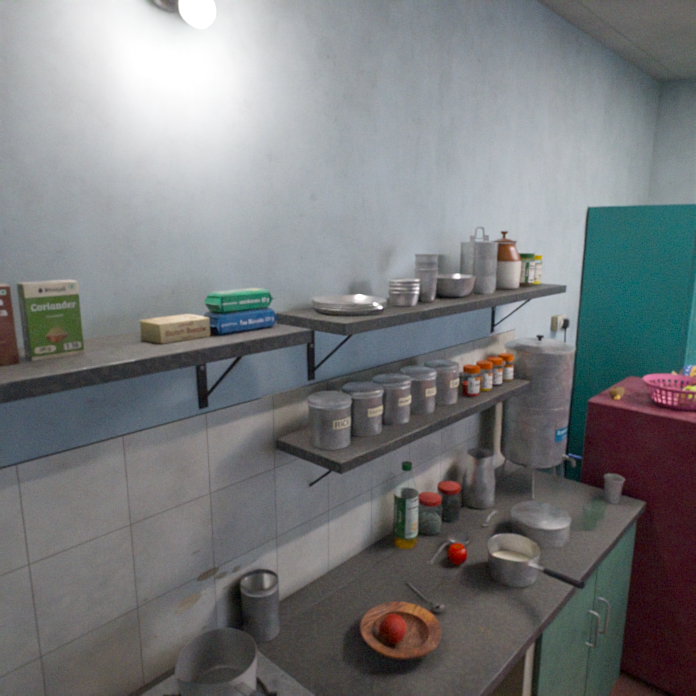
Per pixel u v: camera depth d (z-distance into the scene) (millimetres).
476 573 1703
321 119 1448
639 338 2741
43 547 1074
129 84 1078
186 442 1276
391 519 1923
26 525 1046
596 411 2269
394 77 1630
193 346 1011
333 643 1415
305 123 1411
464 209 2000
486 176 2078
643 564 2233
